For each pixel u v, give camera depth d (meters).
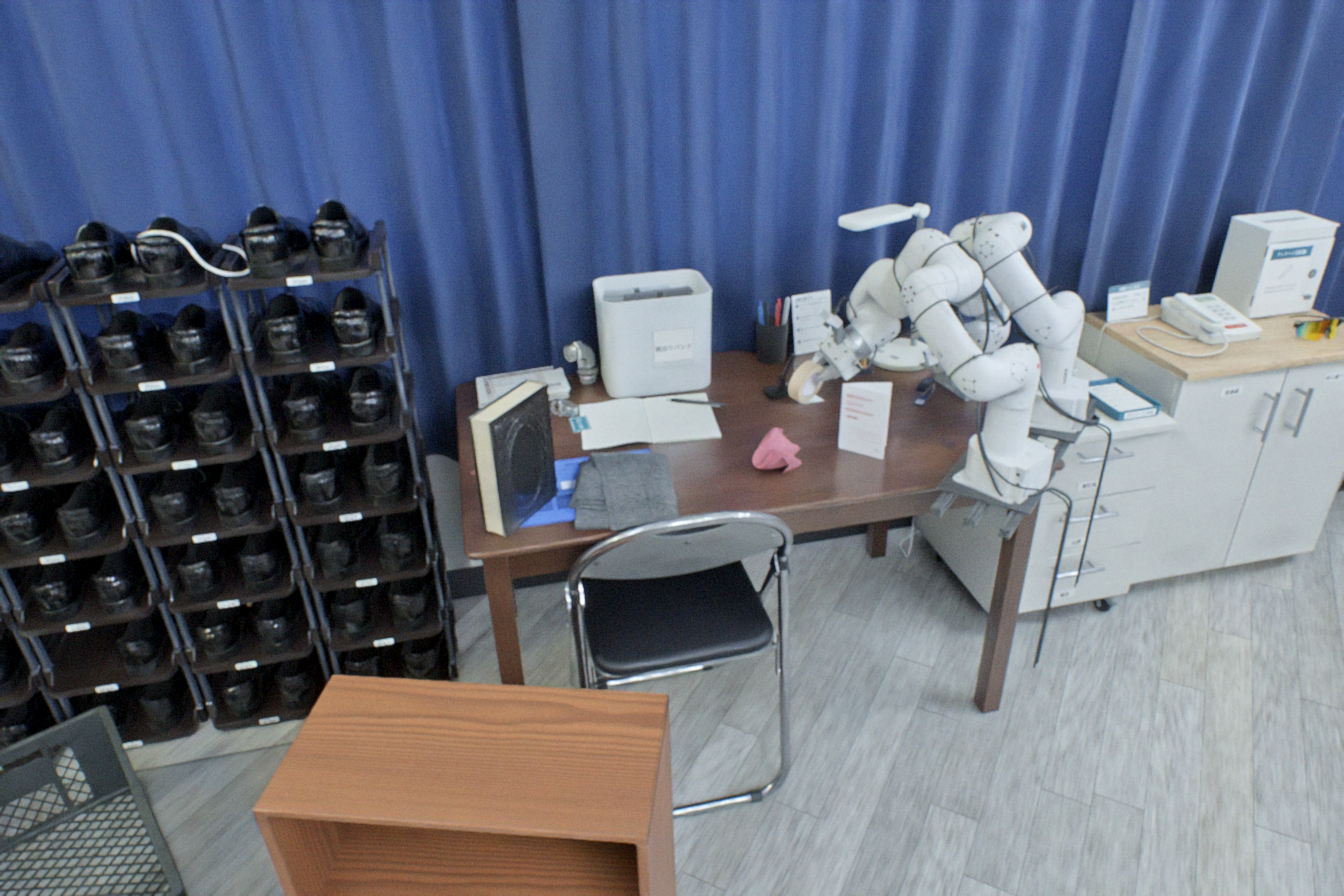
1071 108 2.341
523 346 2.352
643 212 2.247
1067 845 1.953
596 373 2.311
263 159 1.991
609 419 2.137
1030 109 2.374
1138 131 2.482
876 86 2.216
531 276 2.298
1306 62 2.486
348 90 1.991
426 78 2.025
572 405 2.187
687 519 1.631
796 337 2.417
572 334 2.335
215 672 2.438
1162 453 2.330
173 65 1.877
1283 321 2.548
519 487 1.733
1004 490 1.744
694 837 1.996
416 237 2.142
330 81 1.953
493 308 2.261
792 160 2.294
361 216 2.104
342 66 1.964
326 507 2.077
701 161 2.196
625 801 1.383
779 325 2.336
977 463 1.772
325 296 2.211
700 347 2.214
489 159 2.090
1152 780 2.094
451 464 2.531
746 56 2.122
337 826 1.633
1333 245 2.731
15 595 2.063
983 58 2.271
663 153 2.222
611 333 2.155
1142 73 2.410
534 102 2.034
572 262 2.258
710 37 2.110
